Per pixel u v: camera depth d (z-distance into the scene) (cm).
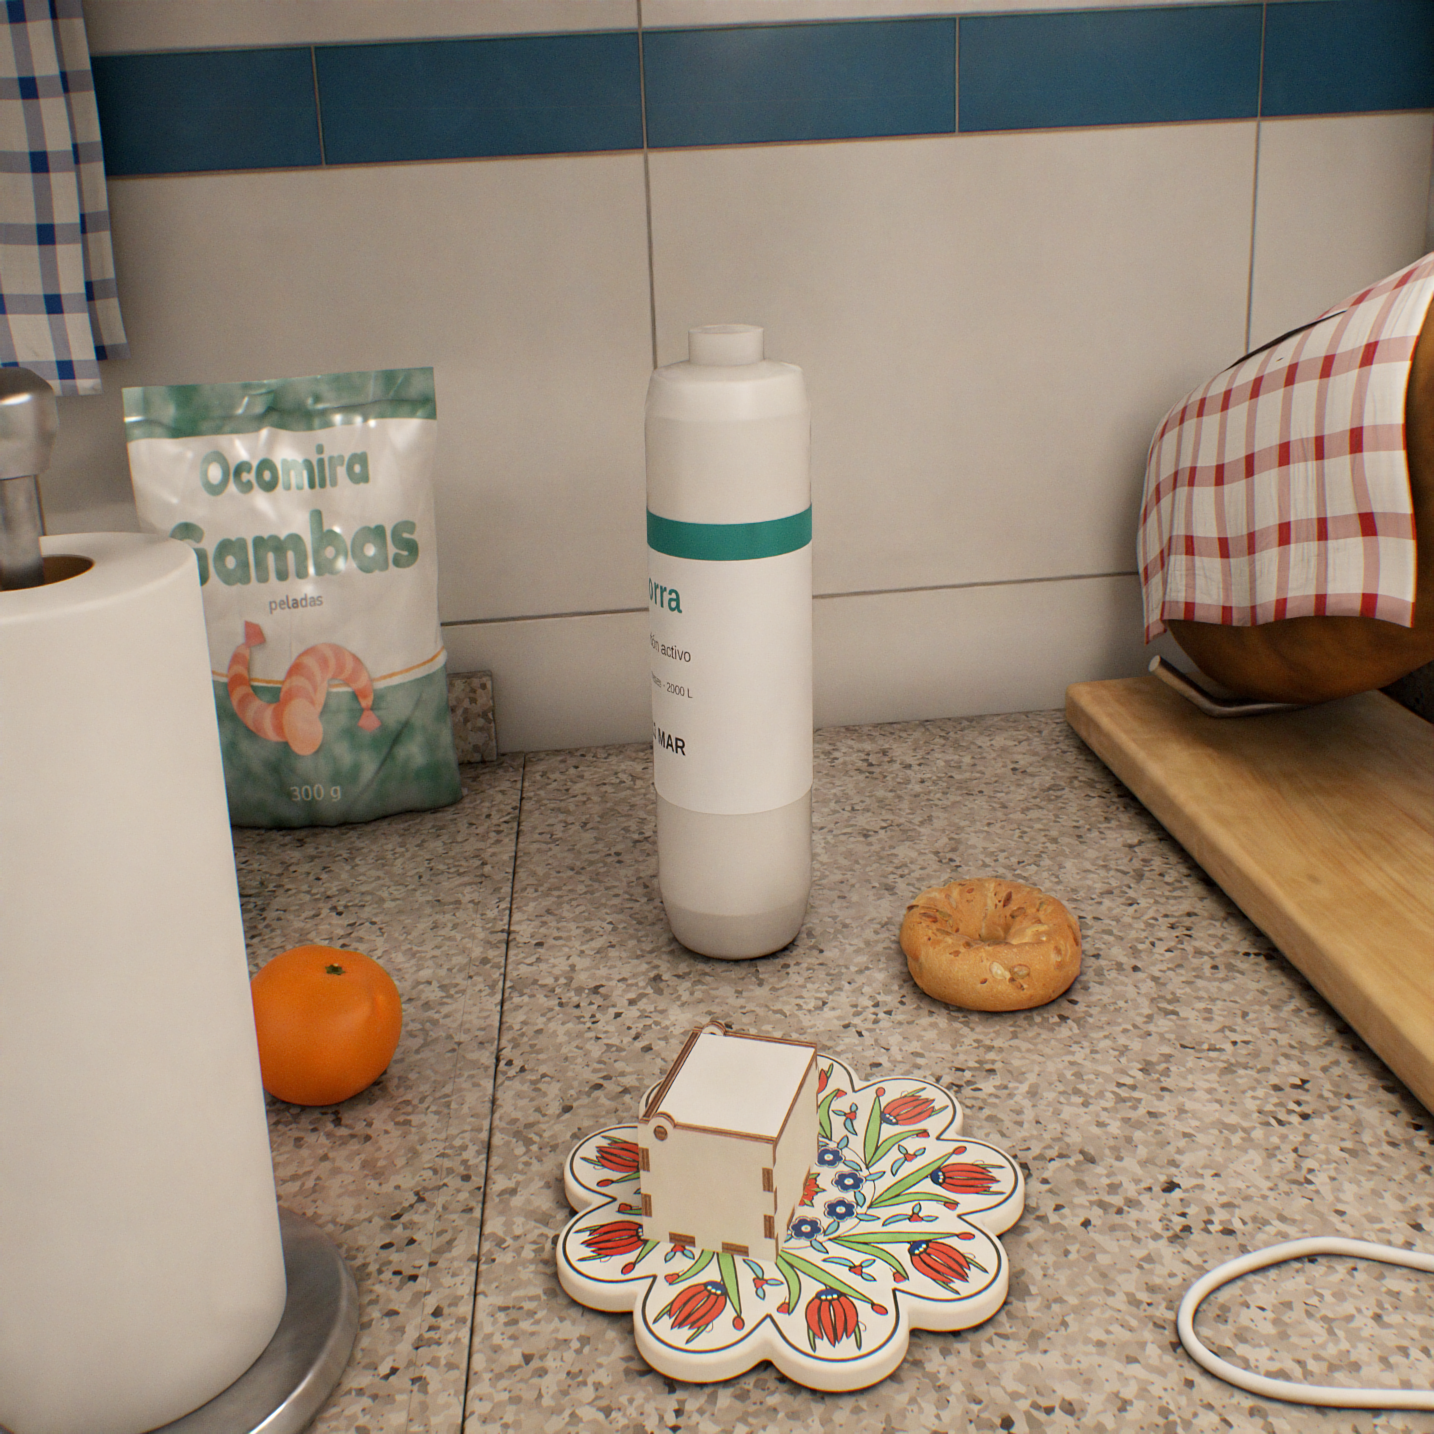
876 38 95.0
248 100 92.6
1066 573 104.8
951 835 88.6
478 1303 54.7
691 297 97.9
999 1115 63.5
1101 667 106.7
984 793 94.0
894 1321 51.2
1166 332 101.3
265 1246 50.9
